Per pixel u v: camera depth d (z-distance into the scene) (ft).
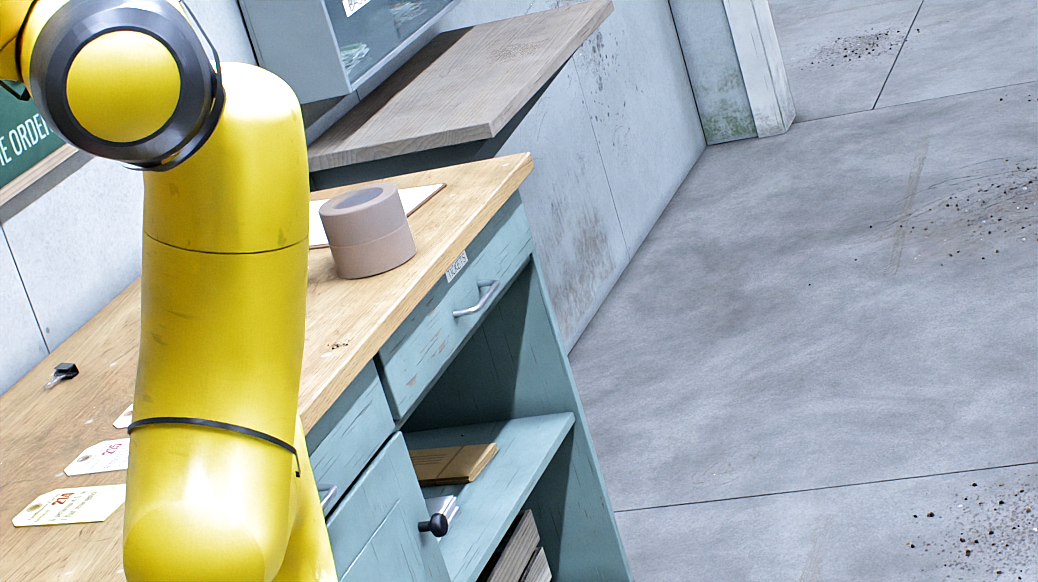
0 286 9.489
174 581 4.252
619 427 14.422
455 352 9.733
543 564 11.117
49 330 9.798
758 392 14.300
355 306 9.082
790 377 14.382
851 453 12.994
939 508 11.979
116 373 9.164
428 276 9.304
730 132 20.064
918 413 13.251
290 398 4.448
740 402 14.229
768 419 13.835
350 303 9.142
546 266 15.837
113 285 10.365
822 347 14.715
